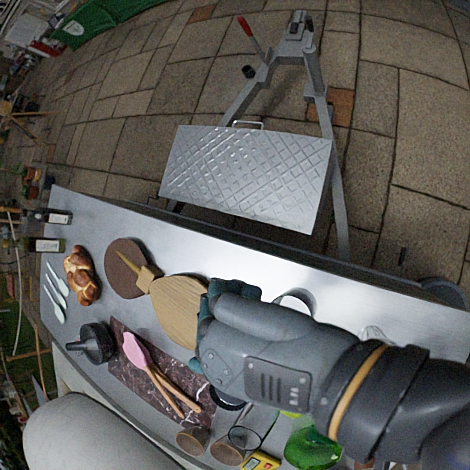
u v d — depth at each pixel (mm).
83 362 758
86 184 2359
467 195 1058
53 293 855
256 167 829
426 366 75
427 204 1171
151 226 619
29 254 3098
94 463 417
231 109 1153
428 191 1170
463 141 1058
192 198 921
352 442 69
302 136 772
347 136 1376
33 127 3609
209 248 549
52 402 663
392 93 1250
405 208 1227
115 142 2195
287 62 1100
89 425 567
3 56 4149
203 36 1869
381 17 1235
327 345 111
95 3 1999
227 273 529
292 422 450
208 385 534
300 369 110
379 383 76
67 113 2829
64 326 815
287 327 124
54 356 886
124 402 661
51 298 850
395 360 82
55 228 855
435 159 1149
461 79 1015
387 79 1259
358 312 422
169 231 595
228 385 138
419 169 1194
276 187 799
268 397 121
